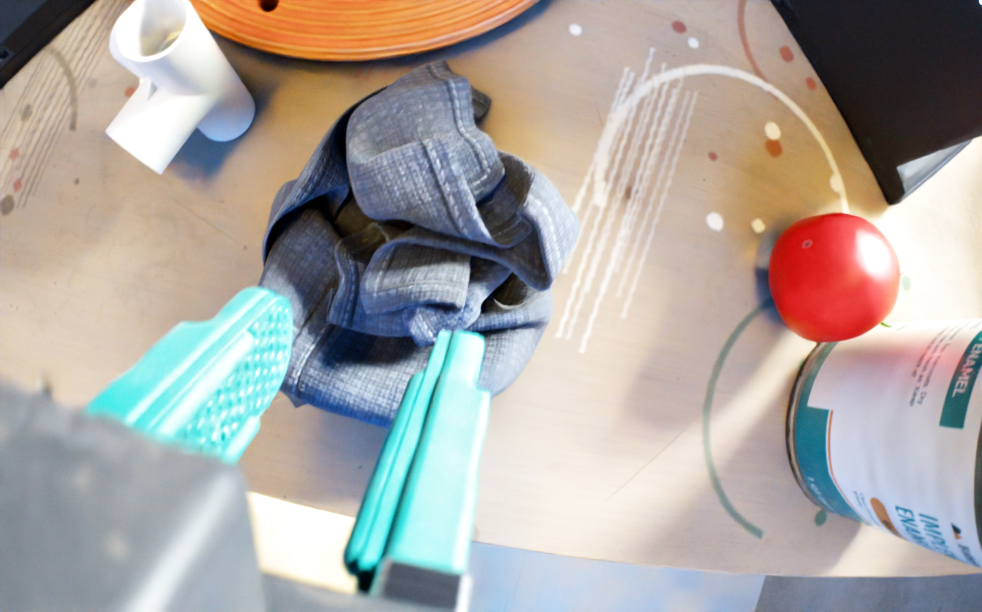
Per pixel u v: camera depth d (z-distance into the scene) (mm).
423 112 192
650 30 263
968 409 151
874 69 237
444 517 74
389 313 197
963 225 286
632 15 262
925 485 165
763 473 253
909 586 1074
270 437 224
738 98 267
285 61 237
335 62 240
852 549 258
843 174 273
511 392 239
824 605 1036
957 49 186
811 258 209
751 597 419
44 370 210
